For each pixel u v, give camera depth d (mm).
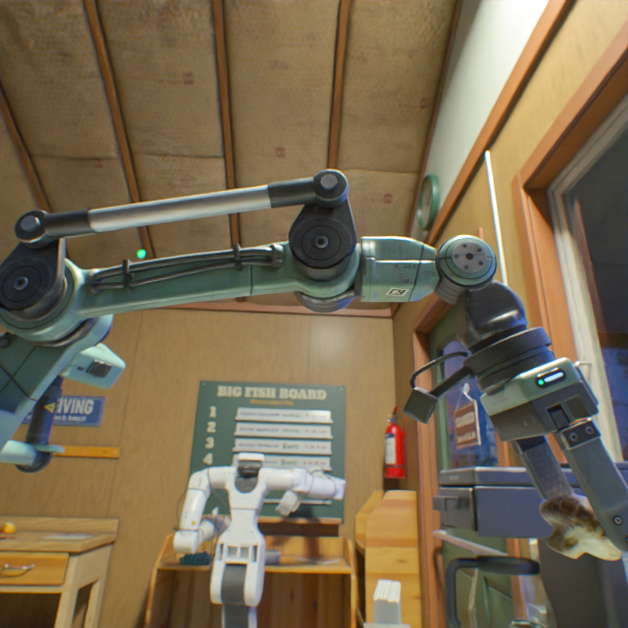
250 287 309
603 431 1068
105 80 2278
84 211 295
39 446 586
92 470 2866
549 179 1321
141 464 2895
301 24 2097
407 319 2871
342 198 297
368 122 2427
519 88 1420
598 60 1020
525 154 1380
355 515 2854
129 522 2770
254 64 2218
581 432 249
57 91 2296
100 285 307
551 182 1333
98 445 2922
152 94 2322
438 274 309
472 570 1832
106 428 2963
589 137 1159
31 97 2312
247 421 3012
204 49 2191
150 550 2721
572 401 265
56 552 2271
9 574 2226
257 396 3076
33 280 296
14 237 2913
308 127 2433
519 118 1429
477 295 301
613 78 992
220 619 2601
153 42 2165
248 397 3070
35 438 601
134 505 2806
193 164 2563
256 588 1916
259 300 3273
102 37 2163
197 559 2390
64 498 2799
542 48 1289
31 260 301
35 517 2734
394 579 2303
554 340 1188
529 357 279
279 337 3254
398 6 2061
